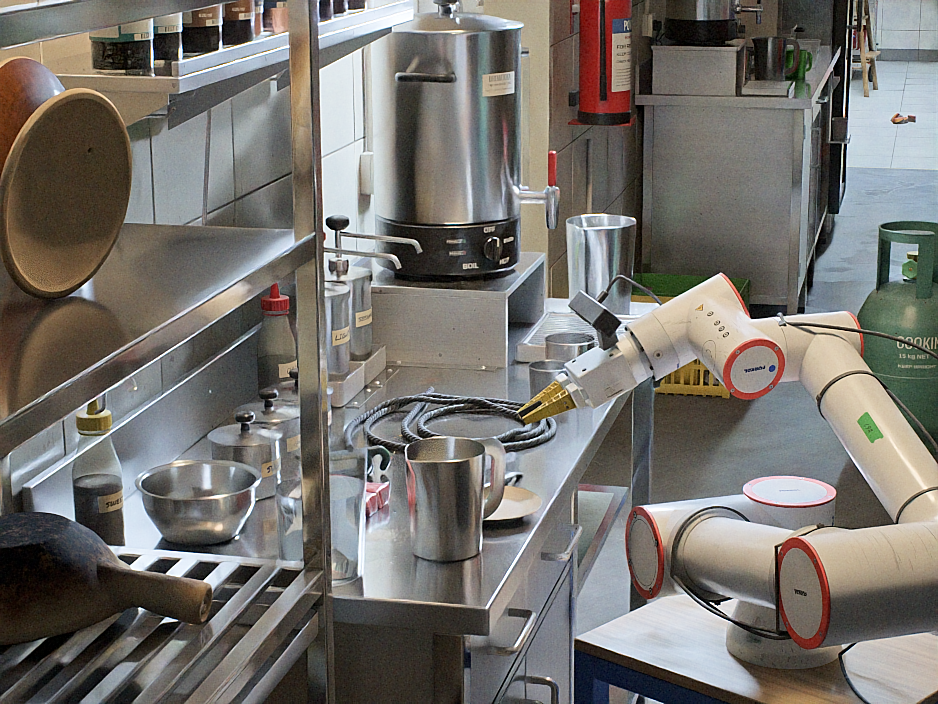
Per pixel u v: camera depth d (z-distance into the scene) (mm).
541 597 2569
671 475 5272
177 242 1871
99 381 1434
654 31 6724
